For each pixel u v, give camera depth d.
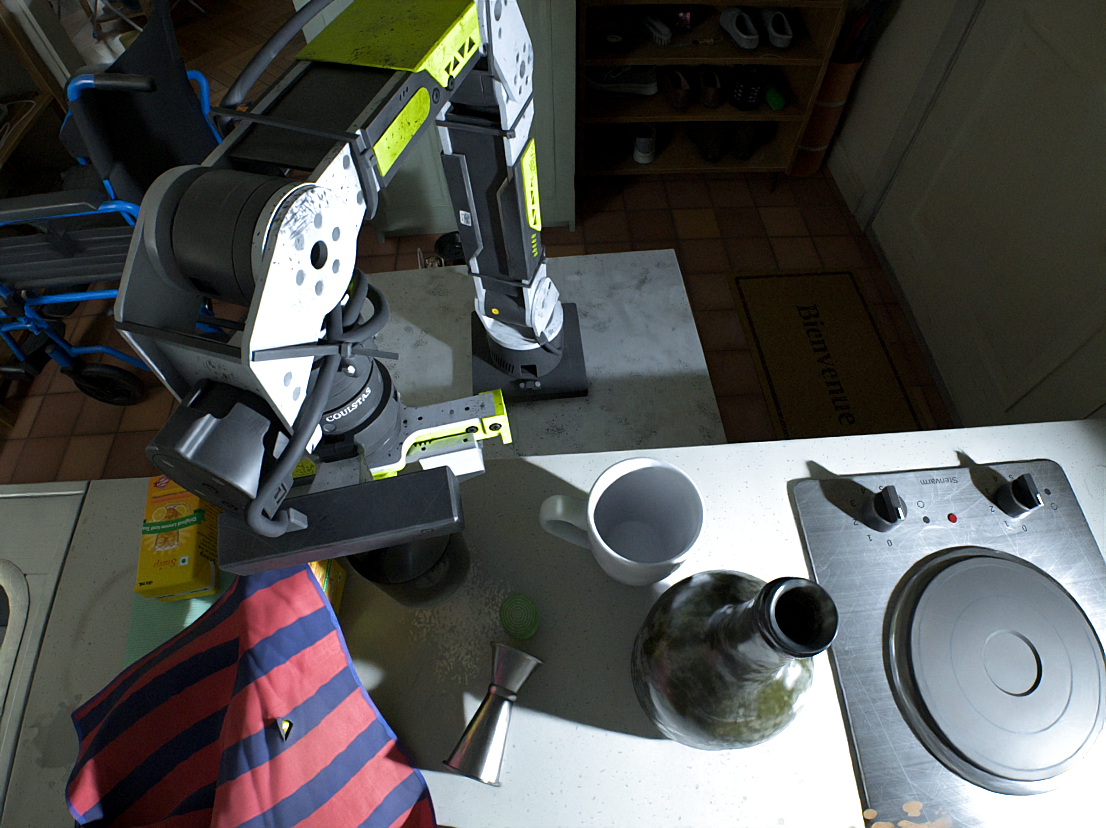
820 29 1.608
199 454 0.223
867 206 1.918
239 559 0.273
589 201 2.047
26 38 1.592
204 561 0.454
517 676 0.409
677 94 1.741
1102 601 0.457
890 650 0.443
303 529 0.279
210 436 0.228
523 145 0.443
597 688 0.437
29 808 0.380
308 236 0.220
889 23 1.677
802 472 0.528
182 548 0.444
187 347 0.230
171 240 0.222
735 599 0.344
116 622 0.456
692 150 1.996
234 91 0.244
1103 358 1.078
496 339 0.661
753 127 1.860
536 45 1.394
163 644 0.442
